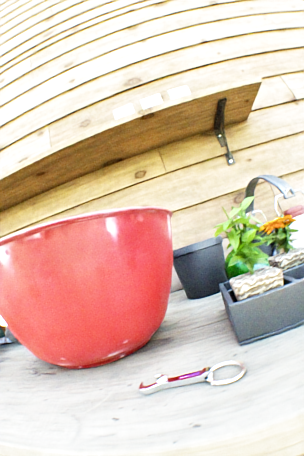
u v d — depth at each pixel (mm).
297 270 230
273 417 86
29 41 978
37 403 168
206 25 795
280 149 690
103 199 785
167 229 277
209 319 298
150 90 799
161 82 797
